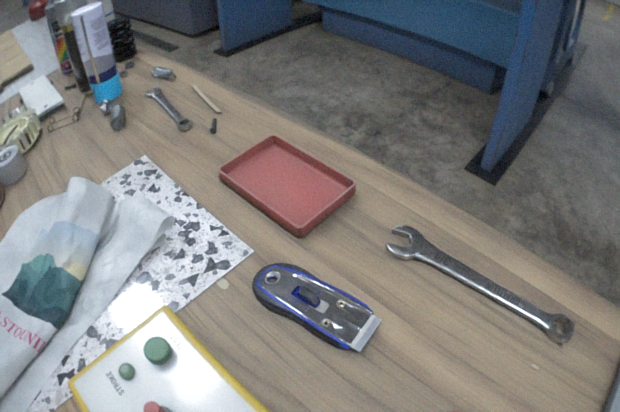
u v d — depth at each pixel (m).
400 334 0.359
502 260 0.417
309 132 0.577
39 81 0.737
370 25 2.744
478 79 2.400
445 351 0.344
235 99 0.646
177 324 0.293
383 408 0.308
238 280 0.401
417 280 0.401
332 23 2.976
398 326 0.365
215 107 0.623
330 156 0.539
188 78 0.710
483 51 2.204
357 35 2.885
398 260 0.419
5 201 0.480
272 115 0.609
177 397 0.250
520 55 1.378
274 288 0.381
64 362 0.317
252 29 2.849
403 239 0.439
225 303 0.381
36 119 0.582
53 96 0.669
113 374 0.257
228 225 0.452
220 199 0.482
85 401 0.237
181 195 0.484
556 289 0.386
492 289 0.381
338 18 2.904
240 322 0.367
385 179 0.507
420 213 0.467
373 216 0.463
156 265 0.409
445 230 0.448
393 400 0.313
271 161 0.527
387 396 0.316
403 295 0.389
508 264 0.412
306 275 0.390
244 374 0.330
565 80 2.658
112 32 0.749
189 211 0.465
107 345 0.337
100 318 0.357
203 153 0.545
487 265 0.412
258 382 0.325
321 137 0.568
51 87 0.702
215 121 0.592
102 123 0.614
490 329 0.358
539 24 1.359
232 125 0.592
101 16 0.559
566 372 0.316
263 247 0.431
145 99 0.662
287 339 0.356
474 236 0.441
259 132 0.578
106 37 0.591
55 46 0.723
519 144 2.002
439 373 0.329
